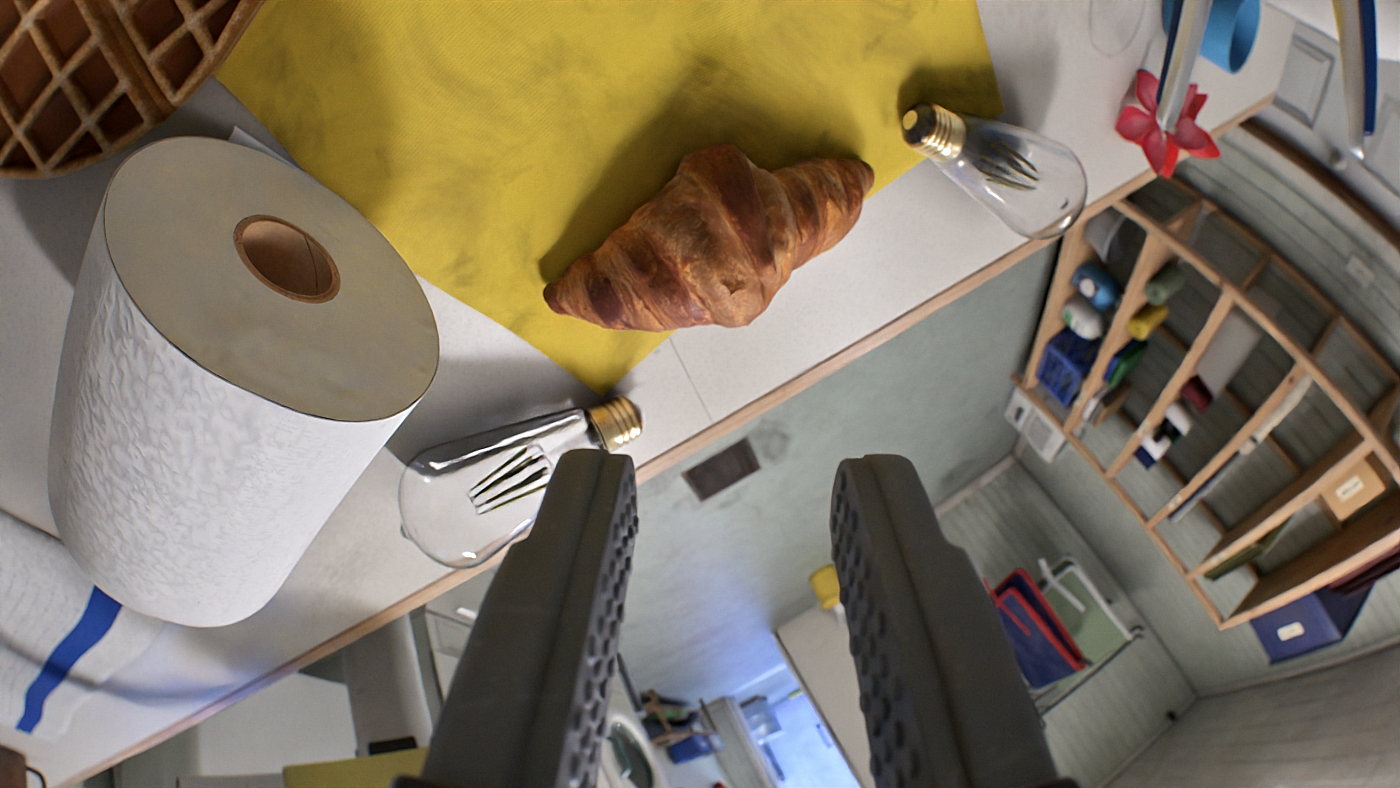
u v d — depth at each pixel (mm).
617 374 277
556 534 60
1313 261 1084
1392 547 768
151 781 514
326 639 329
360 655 489
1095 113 288
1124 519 2935
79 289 64
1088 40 237
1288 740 1204
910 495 67
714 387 322
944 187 283
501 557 350
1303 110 897
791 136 219
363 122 140
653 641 3387
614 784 1697
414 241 179
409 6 121
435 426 247
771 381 342
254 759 687
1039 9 210
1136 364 2159
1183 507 1889
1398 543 741
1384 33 122
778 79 197
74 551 82
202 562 100
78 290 64
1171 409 1868
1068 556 3058
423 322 155
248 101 113
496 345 232
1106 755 2618
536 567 55
